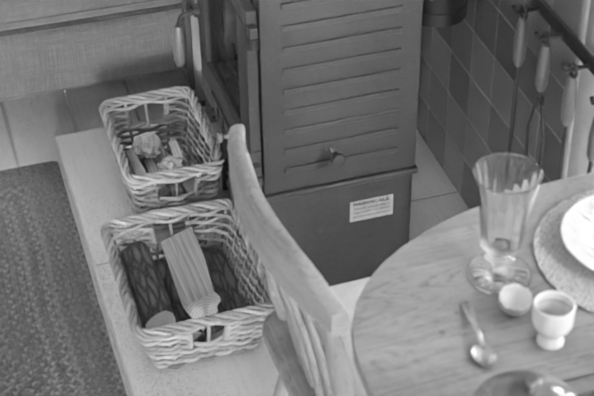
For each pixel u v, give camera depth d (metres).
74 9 3.235
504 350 1.805
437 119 3.206
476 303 1.876
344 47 2.600
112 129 3.127
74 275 3.057
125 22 3.329
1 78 3.321
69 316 2.955
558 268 1.922
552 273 1.916
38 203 3.259
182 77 3.681
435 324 1.845
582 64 2.522
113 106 3.230
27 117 3.547
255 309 2.719
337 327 1.815
